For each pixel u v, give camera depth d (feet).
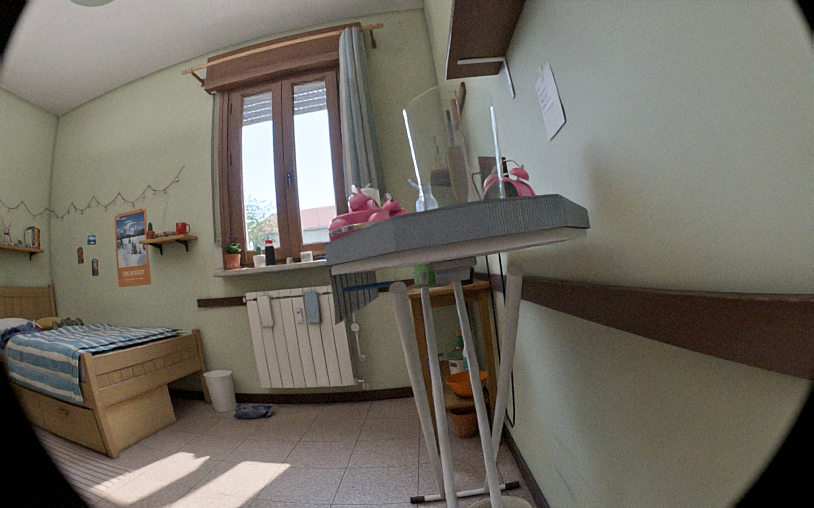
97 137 8.884
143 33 7.258
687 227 1.075
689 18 0.839
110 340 5.393
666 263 1.223
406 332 1.741
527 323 3.486
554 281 2.503
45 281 8.023
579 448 2.135
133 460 4.028
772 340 0.601
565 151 2.126
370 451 5.186
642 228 1.388
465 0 2.192
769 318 0.623
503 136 3.548
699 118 0.928
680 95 1.001
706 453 0.844
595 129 1.696
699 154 0.962
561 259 2.427
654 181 1.259
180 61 9.031
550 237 0.796
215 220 8.415
